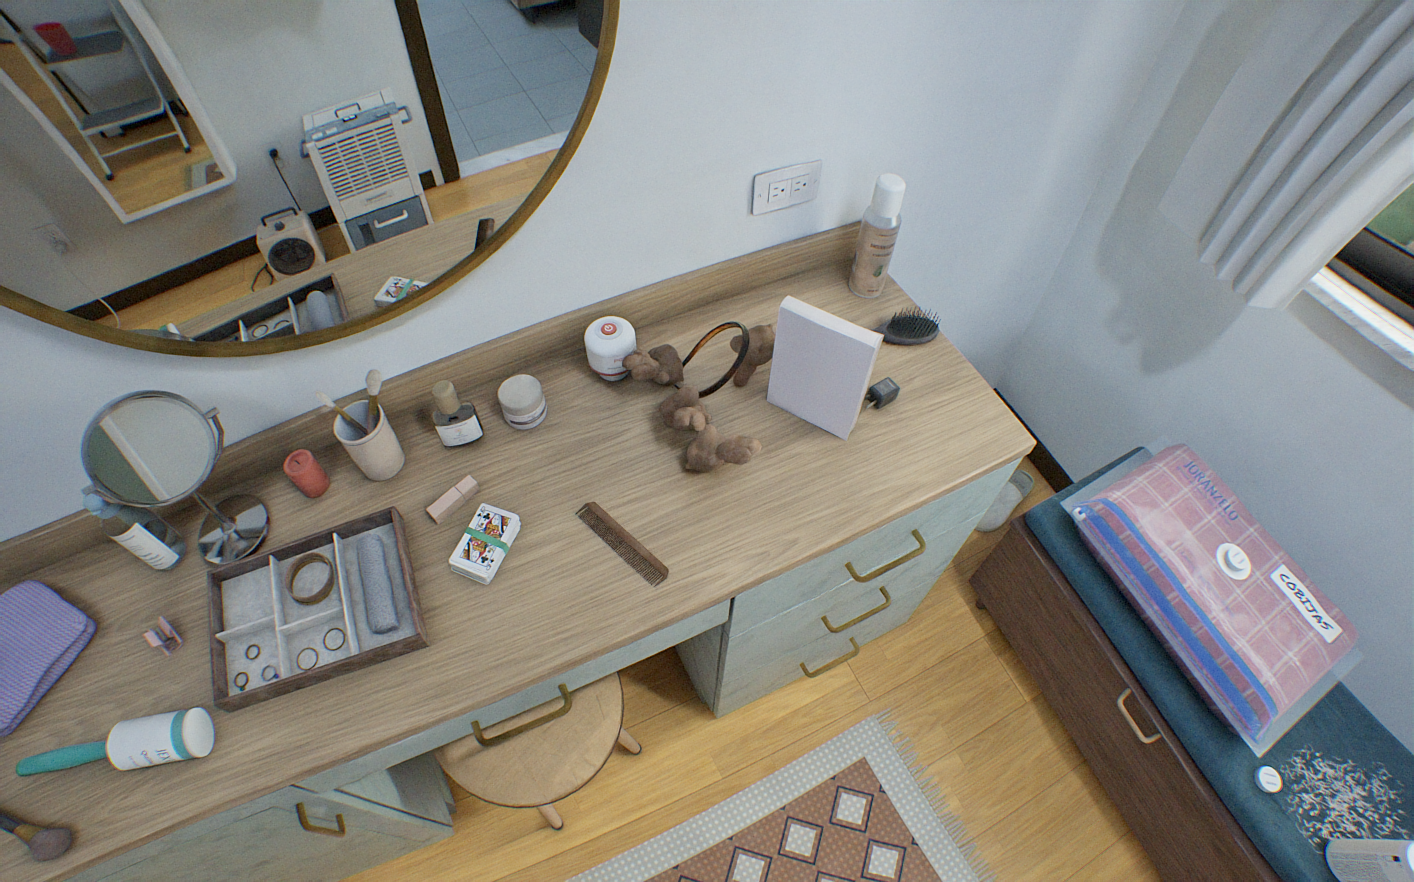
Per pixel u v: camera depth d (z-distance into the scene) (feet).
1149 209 4.115
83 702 2.475
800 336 2.859
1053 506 4.300
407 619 2.706
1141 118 3.873
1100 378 5.145
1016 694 5.128
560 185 2.744
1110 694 4.073
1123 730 4.045
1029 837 4.545
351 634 2.601
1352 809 3.232
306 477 2.898
